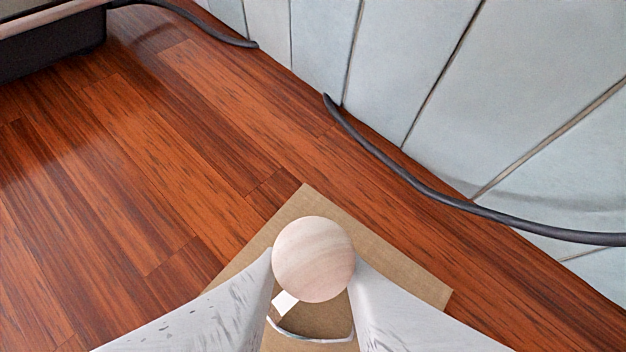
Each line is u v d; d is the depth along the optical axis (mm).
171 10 312
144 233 191
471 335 74
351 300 110
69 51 248
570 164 149
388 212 209
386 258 188
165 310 168
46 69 265
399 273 183
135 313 167
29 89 251
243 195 210
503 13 129
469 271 190
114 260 181
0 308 164
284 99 262
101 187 207
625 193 139
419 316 81
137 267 180
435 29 155
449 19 146
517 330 173
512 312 178
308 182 218
